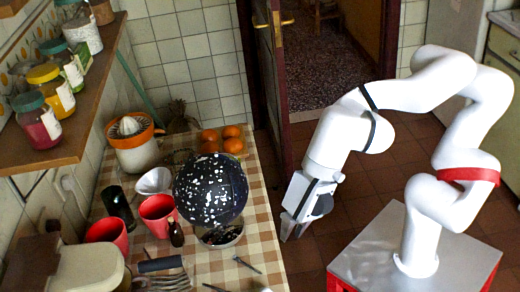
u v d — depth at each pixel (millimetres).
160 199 1234
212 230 1197
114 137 1395
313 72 3480
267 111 2681
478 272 1143
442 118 2601
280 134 2057
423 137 2639
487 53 2062
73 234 1193
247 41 2520
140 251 1186
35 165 799
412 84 845
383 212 1364
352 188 2355
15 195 924
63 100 894
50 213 1074
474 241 1228
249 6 2410
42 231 996
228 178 1045
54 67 878
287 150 1997
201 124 2832
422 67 928
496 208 2110
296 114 3010
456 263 1177
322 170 793
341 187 2371
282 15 4598
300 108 3068
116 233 1200
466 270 1154
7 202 882
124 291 876
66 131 874
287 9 4732
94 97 980
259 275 1079
